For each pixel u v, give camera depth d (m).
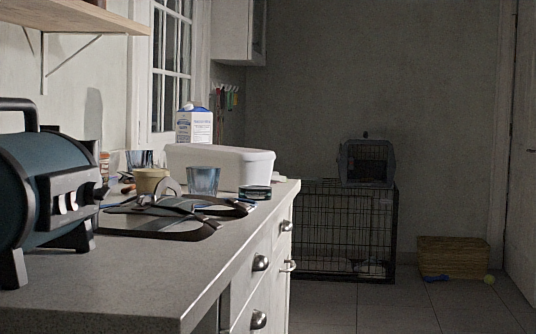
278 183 2.231
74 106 2.021
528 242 4.120
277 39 4.967
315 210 5.032
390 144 4.378
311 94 4.972
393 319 3.667
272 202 1.780
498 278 4.635
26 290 0.886
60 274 0.974
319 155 4.999
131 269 1.017
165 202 1.345
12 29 1.640
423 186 4.938
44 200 0.912
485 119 4.857
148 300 0.858
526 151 4.292
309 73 4.962
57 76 1.898
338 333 3.414
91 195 1.024
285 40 4.962
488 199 4.897
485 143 4.870
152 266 1.040
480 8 4.803
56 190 0.931
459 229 4.934
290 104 4.993
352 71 4.929
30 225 0.888
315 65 4.953
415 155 4.927
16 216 0.872
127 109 2.472
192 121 2.232
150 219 1.465
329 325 3.538
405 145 4.929
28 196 0.875
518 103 4.637
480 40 4.820
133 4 2.441
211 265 1.058
